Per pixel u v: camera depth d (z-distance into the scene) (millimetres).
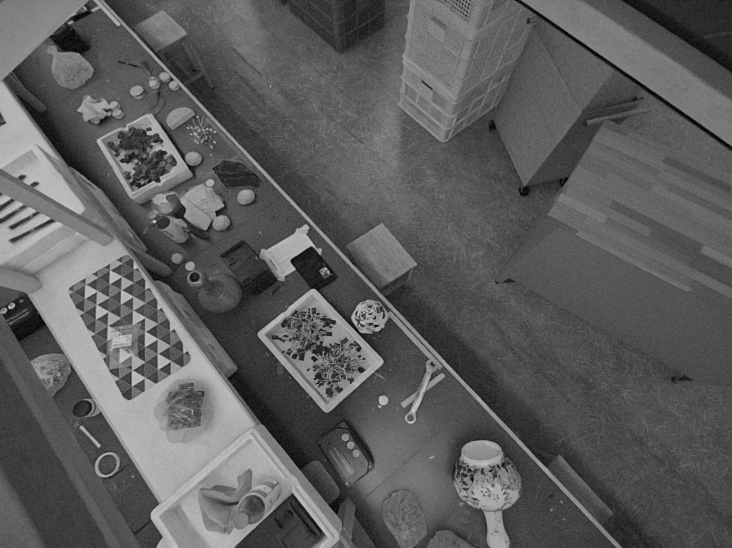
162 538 1198
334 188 2443
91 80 1791
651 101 2624
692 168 1483
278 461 876
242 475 906
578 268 1619
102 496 254
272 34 2862
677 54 253
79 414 1266
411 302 2205
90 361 1033
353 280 1466
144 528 1217
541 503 1225
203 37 2863
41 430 244
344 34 2649
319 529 853
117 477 1264
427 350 1380
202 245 1519
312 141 2557
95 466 1266
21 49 302
